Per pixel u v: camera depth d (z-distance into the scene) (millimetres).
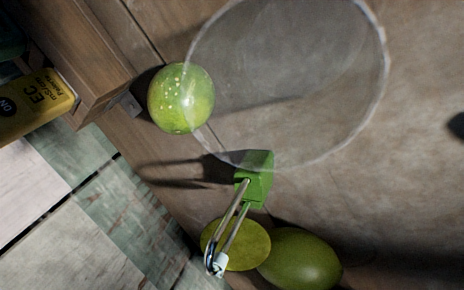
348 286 236
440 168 135
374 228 181
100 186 316
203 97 155
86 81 183
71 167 298
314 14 125
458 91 113
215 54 168
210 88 158
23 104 174
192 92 151
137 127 269
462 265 161
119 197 328
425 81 117
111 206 318
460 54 106
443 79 113
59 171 288
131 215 333
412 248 174
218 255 157
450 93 115
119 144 312
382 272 203
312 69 141
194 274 373
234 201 161
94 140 326
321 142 163
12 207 251
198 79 152
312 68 140
